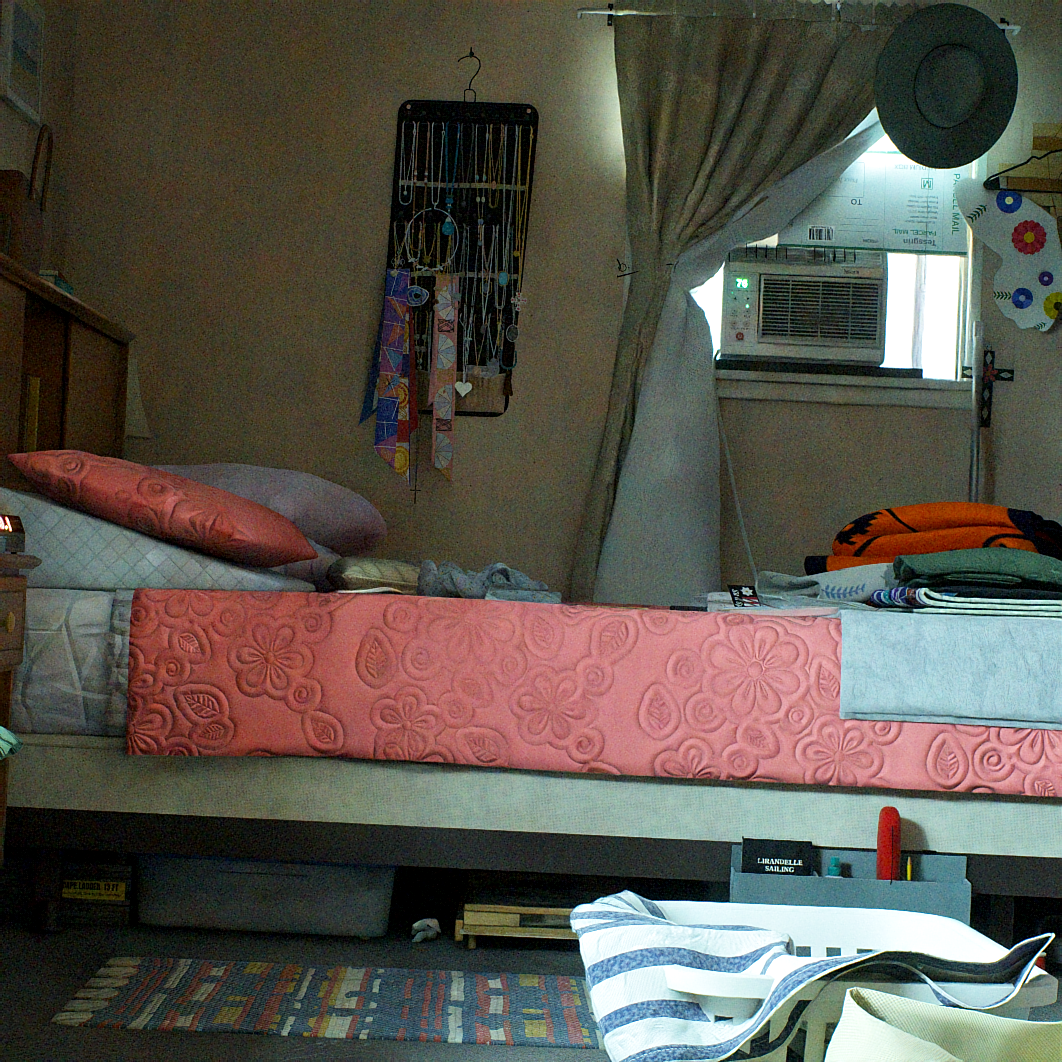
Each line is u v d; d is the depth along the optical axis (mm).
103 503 4026
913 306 5937
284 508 4716
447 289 5843
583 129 5899
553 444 5881
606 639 3931
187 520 3989
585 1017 3419
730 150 5808
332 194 5904
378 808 3953
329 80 5911
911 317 5949
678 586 5669
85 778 3961
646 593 5662
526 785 3950
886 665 3905
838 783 3904
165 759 3960
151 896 4513
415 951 3988
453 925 4316
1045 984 2264
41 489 4069
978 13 5743
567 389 5884
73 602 3968
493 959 3942
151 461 5894
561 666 3926
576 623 3943
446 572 4464
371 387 5856
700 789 3946
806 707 3913
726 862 3937
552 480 5879
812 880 3871
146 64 5919
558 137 5900
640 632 3936
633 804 3947
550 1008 3479
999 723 3899
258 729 3919
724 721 3912
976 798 3939
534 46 5906
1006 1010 2264
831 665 3922
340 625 3941
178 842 3950
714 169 5827
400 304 5835
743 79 5780
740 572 5867
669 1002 2253
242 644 3934
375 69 5910
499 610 3952
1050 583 4638
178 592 3979
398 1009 3412
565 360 5886
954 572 4618
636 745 3914
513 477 5880
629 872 3938
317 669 3925
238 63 5915
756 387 5857
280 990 3524
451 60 5908
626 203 5893
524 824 3949
